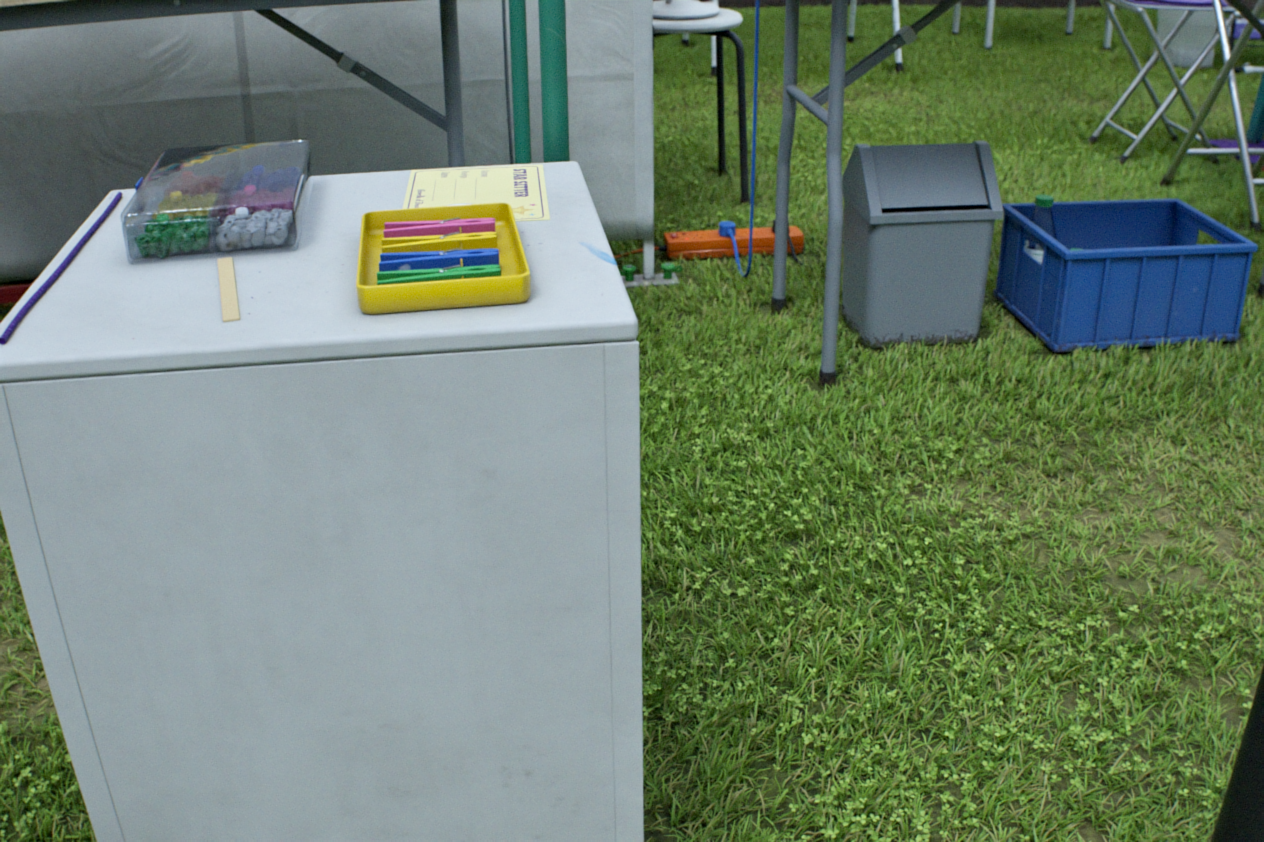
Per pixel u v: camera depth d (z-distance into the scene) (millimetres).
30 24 1592
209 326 712
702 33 3016
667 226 2895
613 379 728
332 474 729
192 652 767
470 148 2462
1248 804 814
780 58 4838
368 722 807
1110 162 3456
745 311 2462
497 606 782
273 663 778
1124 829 1200
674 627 1528
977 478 1862
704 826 1240
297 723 800
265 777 815
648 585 1631
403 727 812
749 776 1297
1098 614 1529
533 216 889
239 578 749
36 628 744
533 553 770
